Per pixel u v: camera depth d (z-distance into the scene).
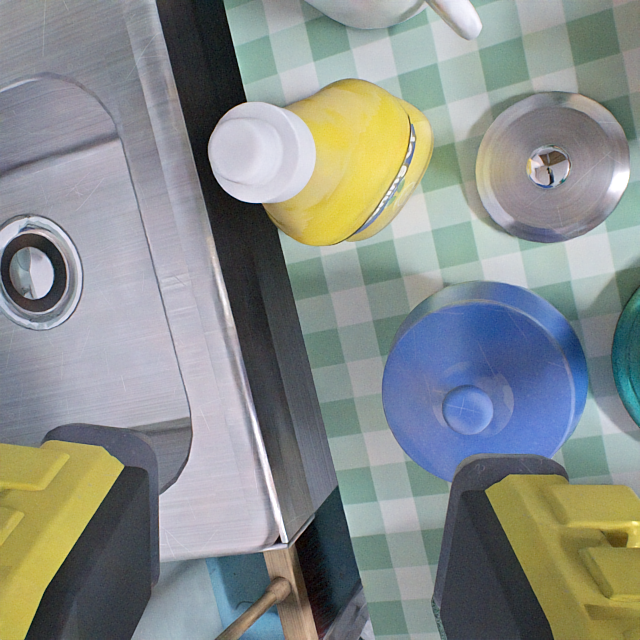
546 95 0.346
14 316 0.610
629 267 0.352
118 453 0.087
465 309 0.310
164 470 0.484
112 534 0.077
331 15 0.352
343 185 0.281
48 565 0.070
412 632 0.417
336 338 0.403
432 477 0.399
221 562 1.463
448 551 0.092
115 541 0.078
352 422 0.408
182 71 0.406
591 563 0.074
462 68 0.361
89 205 0.573
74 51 0.409
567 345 0.318
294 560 1.298
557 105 0.344
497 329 0.305
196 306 0.411
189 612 1.391
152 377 0.581
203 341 0.413
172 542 0.439
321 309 0.403
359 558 0.420
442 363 0.311
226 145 0.223
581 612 0.068
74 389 0.605
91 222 0.575
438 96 0.366
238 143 0.222
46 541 0.072
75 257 0.583
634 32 0.336
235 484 0.422
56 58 0.413
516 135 0.351
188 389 0.421
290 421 0.453
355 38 0.374
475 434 0.311
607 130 0.340
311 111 0.262
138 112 0.403
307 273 0.402
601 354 0.363
